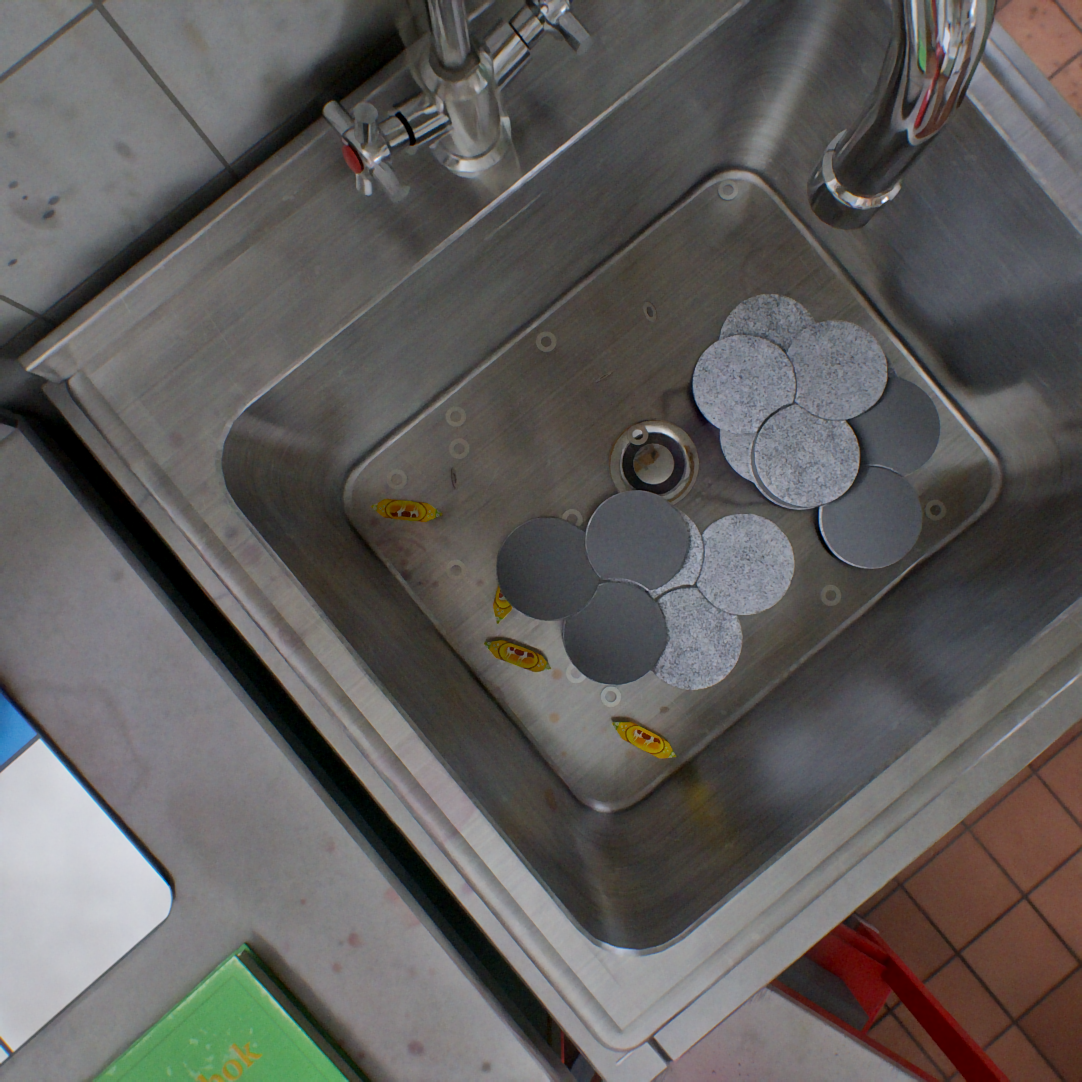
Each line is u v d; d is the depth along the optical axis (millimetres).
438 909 598
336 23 482
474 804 546
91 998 542
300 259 557
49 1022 537
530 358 820
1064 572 600
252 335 555
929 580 768
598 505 816
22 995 537
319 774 561
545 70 563
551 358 821
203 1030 523
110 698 549
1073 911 1399
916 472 819
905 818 546
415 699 589
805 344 804
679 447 818
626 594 795
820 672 763
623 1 565
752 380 800
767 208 827
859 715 634
